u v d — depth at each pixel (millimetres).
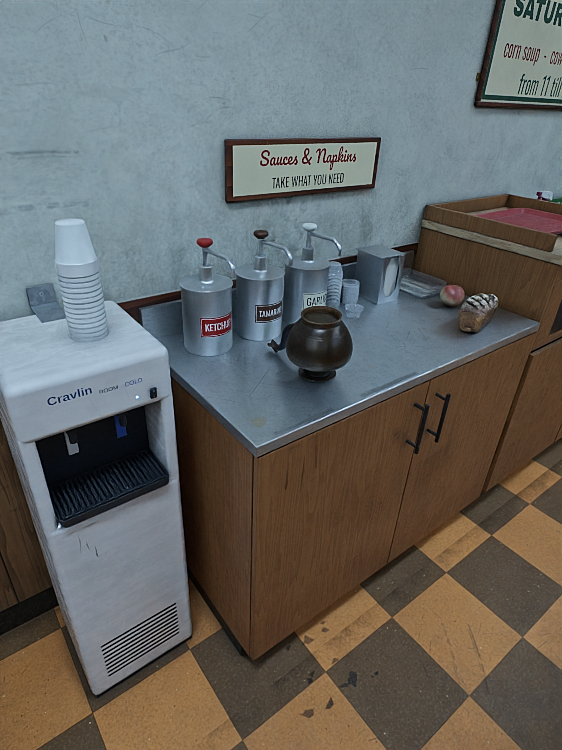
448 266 1883
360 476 1314
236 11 1153
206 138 1242
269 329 1394
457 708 1402
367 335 1473
